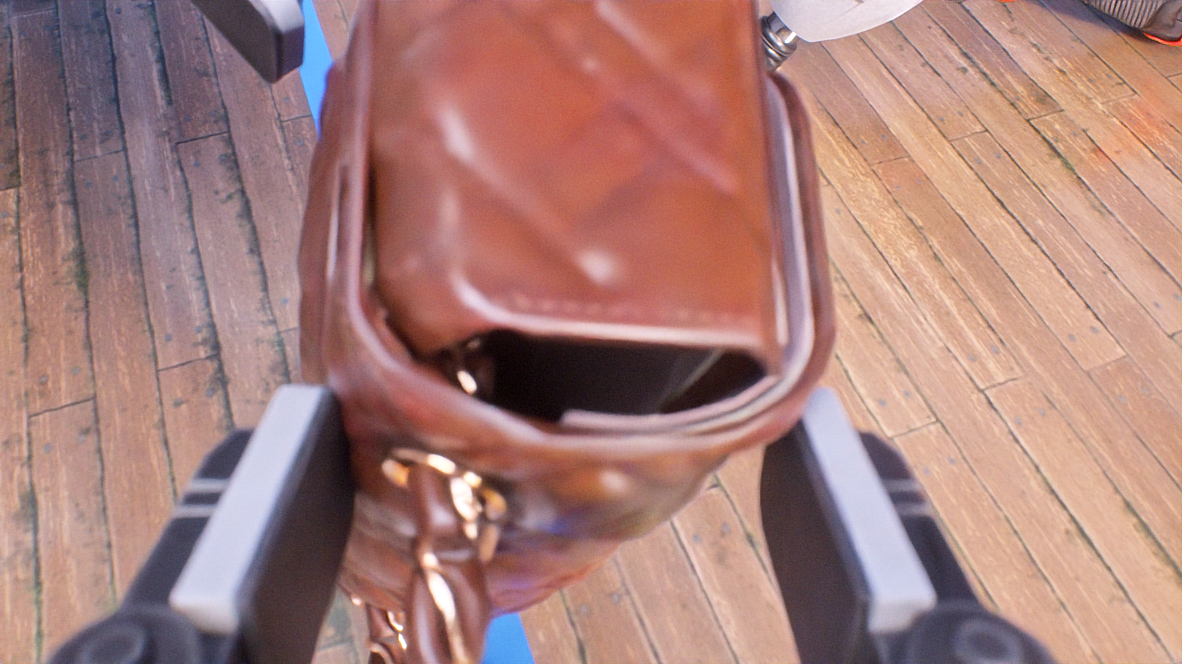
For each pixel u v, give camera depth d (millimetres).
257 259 308
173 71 360
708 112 101
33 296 296
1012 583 254
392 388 85
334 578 108
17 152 332
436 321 83
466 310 81
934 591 86
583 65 99
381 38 100
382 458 99
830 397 108
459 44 94
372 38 101
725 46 106
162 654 71
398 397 85
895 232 327
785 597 106
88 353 284
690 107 101
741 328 86
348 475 115
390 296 86
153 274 303
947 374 293
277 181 329
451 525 96
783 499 107
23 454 264
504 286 82
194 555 88
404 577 145
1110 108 371
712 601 248
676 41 104
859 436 108
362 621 241
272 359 286
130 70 360
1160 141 361
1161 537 264
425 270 84
